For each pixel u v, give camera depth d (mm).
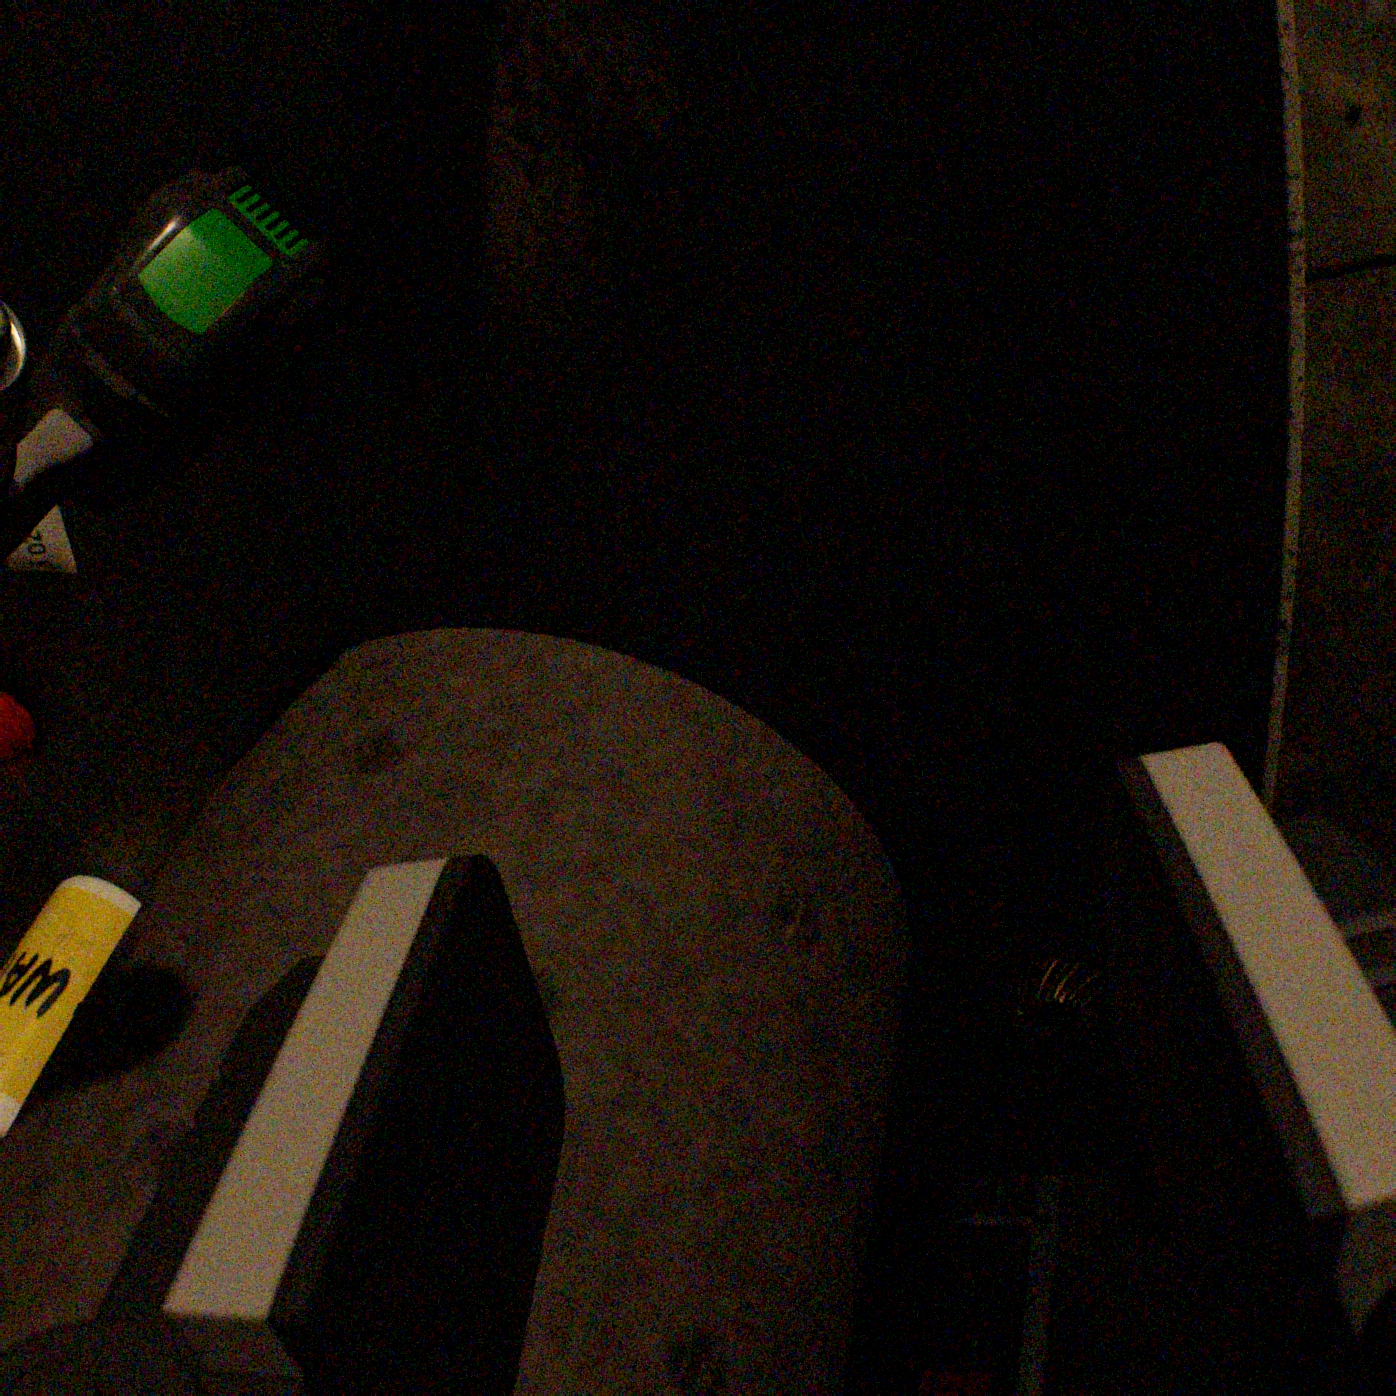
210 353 349
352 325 402
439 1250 57
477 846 387
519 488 429
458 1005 66
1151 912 62
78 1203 293
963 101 316
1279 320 331
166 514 472
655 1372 295
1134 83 300
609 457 414
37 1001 580
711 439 402
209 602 496
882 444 389
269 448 441
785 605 436
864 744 467
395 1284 51
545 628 466
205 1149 58
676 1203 330
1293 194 307
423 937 66
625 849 401
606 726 436
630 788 419
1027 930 511
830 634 440
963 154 325
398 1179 54
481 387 407
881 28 307
